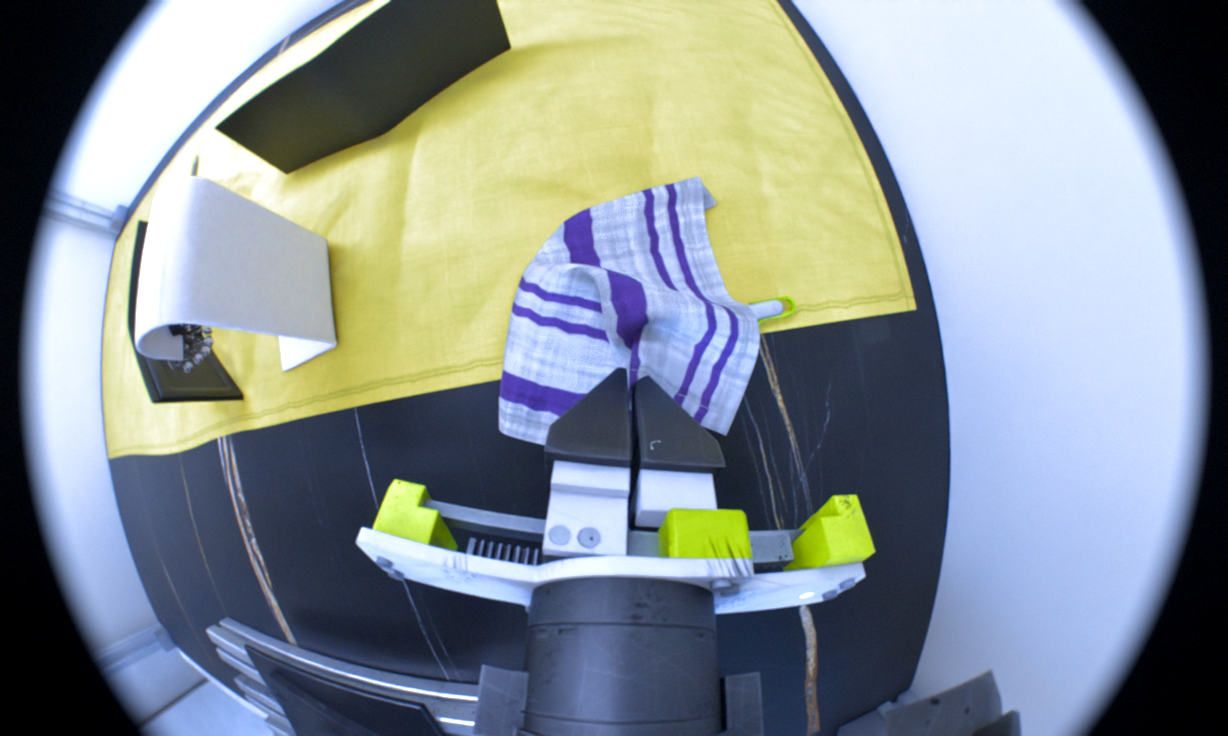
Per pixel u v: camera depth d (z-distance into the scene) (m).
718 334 0.163
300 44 0.196
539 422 0.180
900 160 0.177
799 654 0.181
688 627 0.075
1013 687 0.067
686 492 0.107
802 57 0.190
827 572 0.095
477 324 0.186
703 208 0.181
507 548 0.116
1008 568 0.113
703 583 0.084
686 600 0.079
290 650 0.171
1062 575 0.068
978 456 0.155
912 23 0.101
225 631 0.155
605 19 0.191
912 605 0.181
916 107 0.140
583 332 0.171
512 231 0.187
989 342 0.141
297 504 0.184
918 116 0.142
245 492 0.185
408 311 0.186
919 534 0.182
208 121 0.196
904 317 0.186
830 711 0.178
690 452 0.114
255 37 0.162
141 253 0.108
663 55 0.190
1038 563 0.089
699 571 0.082
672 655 0.067
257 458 0.185
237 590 0.182
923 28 0.096
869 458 0.184
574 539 0.095
